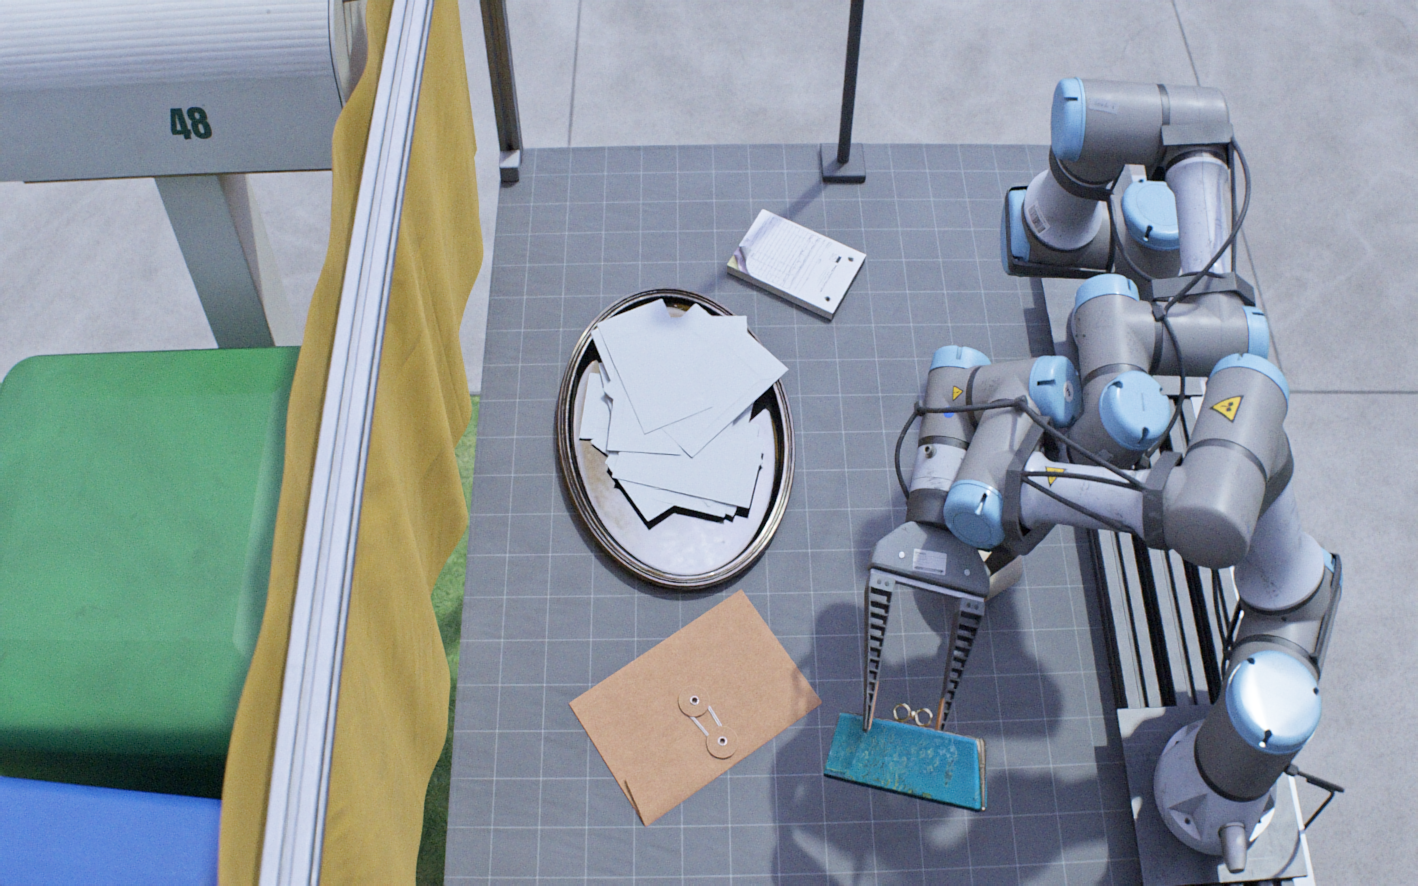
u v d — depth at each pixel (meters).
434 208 1.485
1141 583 1.586
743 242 1.835
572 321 1.785
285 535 0.944
